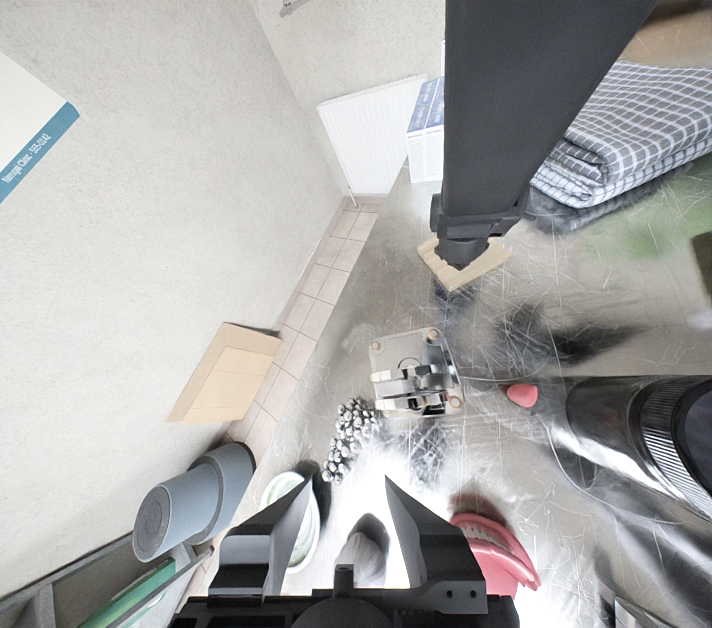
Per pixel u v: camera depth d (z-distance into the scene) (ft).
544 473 0.631
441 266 0.956
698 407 0.361
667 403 0.387
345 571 0.304
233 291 3.788
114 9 1.942
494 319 0.837
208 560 3.718
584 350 0.698
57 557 2.770
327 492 0.841
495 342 0.807
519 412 0.704
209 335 3.649
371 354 0.867
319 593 0.309
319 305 4.907
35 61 1.708
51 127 1.849
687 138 0.646
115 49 2.009
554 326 0.754
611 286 0.733
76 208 2.087
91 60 1.919
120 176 2.268
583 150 0.747
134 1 2.020
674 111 0.664
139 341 2.835
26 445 2.263
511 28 0.174
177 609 3.615
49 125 1.839
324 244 5.592
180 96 2.478
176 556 3.582
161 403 3.307
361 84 3.093
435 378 0.726
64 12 1.749
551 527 0.588
